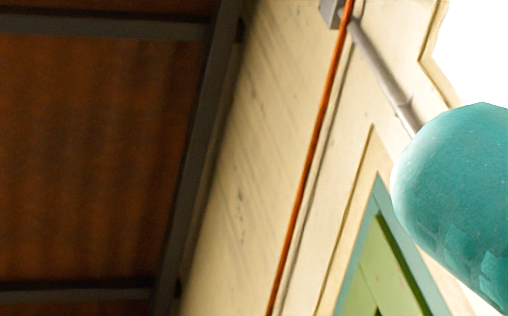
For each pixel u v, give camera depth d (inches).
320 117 55.49
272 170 66.78
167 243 86.95
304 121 60.48
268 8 68.04
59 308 95.82
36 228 86.94
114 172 83.98
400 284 46.35
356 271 51.63
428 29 44.41
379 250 48.76
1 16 68.58
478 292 4.47
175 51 76.09
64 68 75.43
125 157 83.44
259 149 69.83
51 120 78.47
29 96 76.90
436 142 4.57
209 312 83.85
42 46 73.46
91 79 76.26
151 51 76.10
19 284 91.07
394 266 47.03
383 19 49.04
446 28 43.62
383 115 48.92
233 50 77.00
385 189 49.08
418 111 45.11
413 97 45.63
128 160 84.05
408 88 46.16
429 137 4.61
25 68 74.70
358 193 52.48
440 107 43.00
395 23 47.64
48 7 70.48
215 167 82.29
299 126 61.39
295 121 62.16
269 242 67.29
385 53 48.76
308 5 59.97
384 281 48.14
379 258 48.75
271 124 67.10
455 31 43.83
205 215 85.61
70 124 79.67
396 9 47.55
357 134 52.19
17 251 89.48
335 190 55.24
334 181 55.41
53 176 83.33
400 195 4.68
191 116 78.01
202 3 73.72
